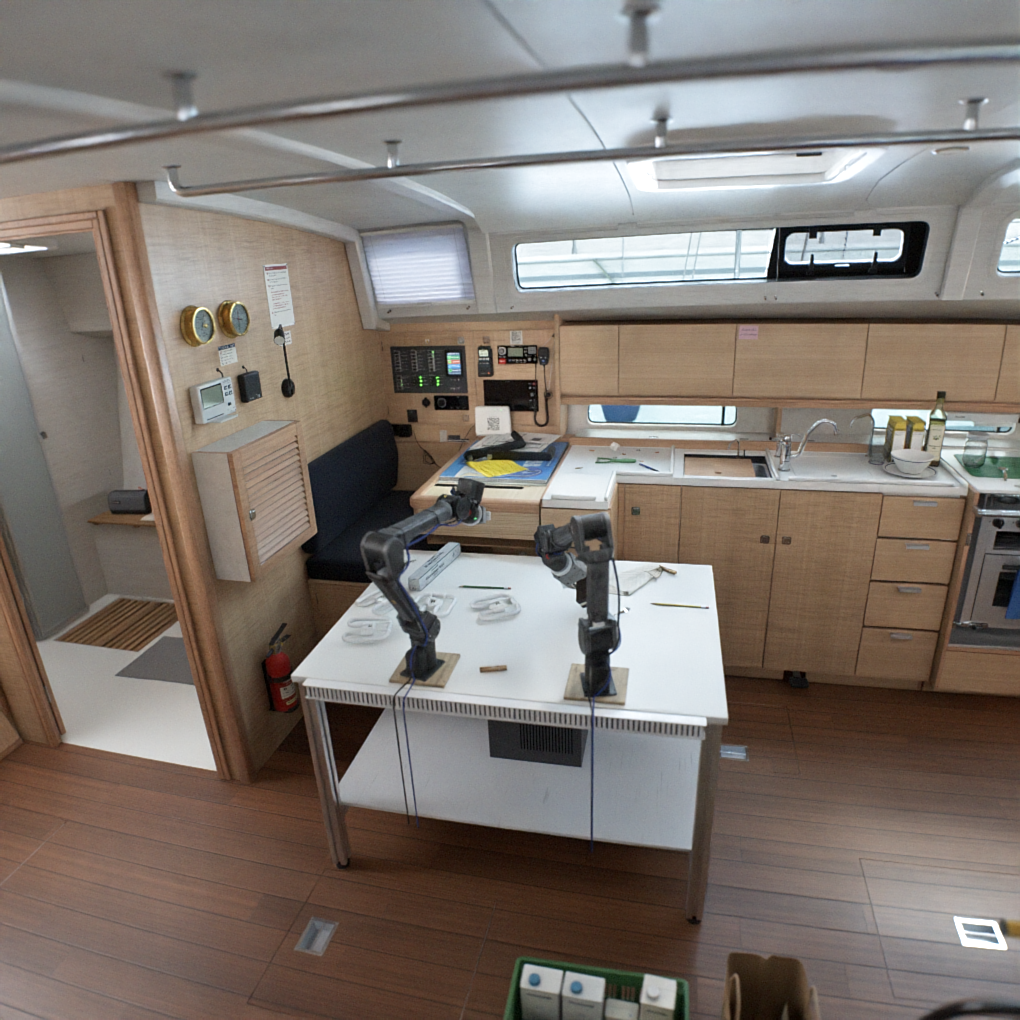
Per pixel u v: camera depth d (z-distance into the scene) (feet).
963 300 8.201
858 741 8.332
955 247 7.791
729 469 8.973
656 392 10.070
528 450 10.012
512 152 5.526
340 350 9.940
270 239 8.098
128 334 6.369
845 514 8.425
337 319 9.805
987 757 7.905
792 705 9.068
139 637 11.505
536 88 2.478
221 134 3.944
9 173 4.999
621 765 7.101
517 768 7.132
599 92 3.658
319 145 4.880
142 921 6.376
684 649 6.217
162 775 8.298
